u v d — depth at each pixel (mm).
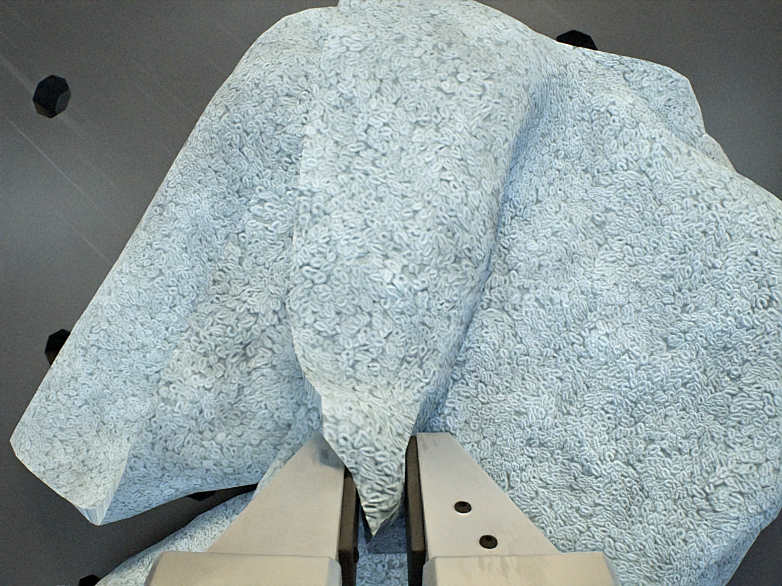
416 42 102
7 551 160
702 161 111
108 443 141
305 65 121
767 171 147
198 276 136
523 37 110
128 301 137
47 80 157
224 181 128
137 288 136
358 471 92
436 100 99
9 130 156
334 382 95
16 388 158
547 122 117
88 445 141
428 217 97
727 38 146
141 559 135
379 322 97
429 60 101
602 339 116
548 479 117
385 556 123
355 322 97
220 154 126
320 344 96
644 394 113
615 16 148
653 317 113
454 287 100
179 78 153
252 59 124
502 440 120
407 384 98
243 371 118
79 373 139
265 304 118
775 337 102
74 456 140
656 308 113
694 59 147
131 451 115
